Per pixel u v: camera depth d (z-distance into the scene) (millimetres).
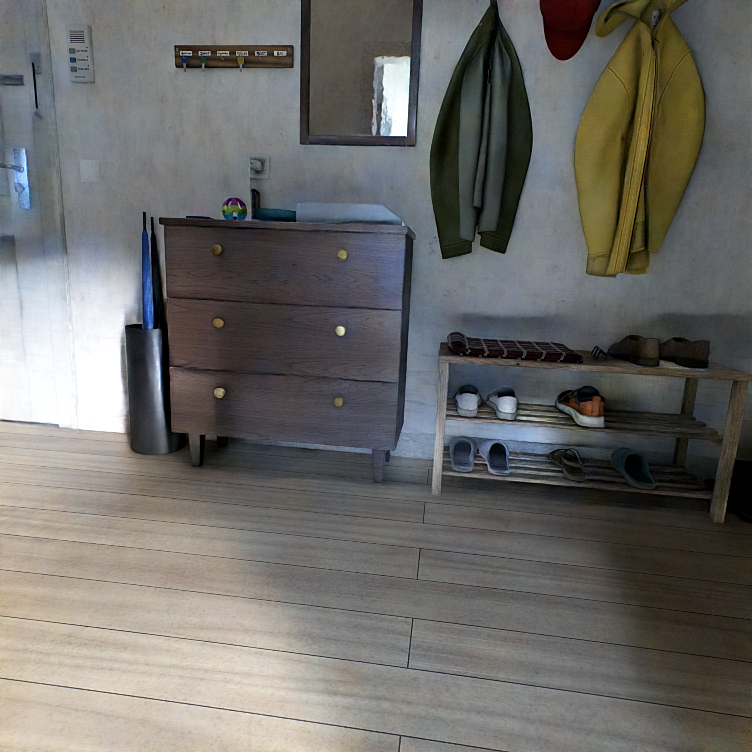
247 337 1734
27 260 2169
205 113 1961
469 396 1708
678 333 1889
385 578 1270
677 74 1651
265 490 1732
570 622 1141
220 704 893
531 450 2027
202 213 2033
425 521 1565
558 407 1868
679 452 1913
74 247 2128
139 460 1945
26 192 2107
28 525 1452
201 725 852
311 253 1653
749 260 1815
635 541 1504
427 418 2069
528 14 1763
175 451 2048
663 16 1649
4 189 2134
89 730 837
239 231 1670
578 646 1068
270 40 1883
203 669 967
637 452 1789
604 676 993
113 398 2233
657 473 1830
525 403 1945
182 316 1749
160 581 1223
